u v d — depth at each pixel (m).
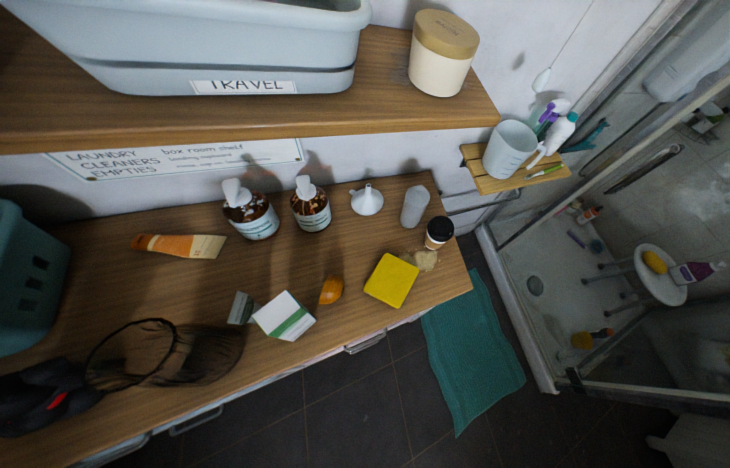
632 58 0.707
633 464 1.227
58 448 0.330
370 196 0.634
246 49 0.197
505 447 1.098
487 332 1.326
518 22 0.480
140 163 0.416
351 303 0.531
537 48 0.554
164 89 0.199
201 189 0.513
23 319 0.344
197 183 0.497
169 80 0.195
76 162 0.376
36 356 0.363
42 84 0.182
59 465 0.324
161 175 0.449
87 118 0.180
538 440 1.151
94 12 0.148
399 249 0.628
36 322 0.359
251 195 0.457
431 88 0.319
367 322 0.522
